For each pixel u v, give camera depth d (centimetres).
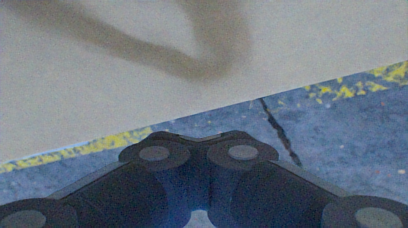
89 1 18.2
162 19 18.0
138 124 22.4
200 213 173.7
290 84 18.7
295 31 17.0
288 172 10.0
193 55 18.8
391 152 132.0
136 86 20.7
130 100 21.4
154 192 10.0
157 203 10.0
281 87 18.9
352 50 17.0
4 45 20.8
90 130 23.5
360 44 16.8
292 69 18.2
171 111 21.3
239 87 19.4
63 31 19.5
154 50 19.1
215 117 138.0
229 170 10.3
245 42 17.8
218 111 136.0
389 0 15.5
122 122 22.5
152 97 20.9
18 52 20.9
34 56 20.8
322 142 135.2
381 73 115.2
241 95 19.7
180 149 11.2
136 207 9.6
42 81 21.8
